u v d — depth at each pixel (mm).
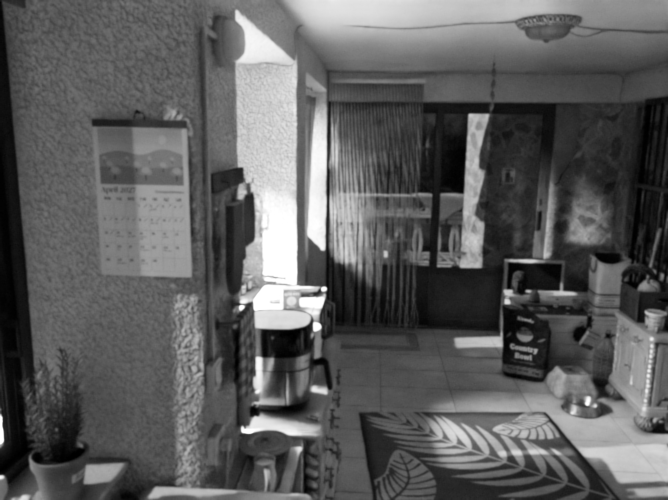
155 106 1461
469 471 3267
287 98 3264
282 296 2645
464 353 5041
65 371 1480
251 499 1557
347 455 3416
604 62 4444
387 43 3632
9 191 1481
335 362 2773
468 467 3306
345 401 4102
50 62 1457
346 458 3384
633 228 4700
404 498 3016
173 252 1512
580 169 5303
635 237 4712
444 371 4655
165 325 1565
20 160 1508
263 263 3448
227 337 1837
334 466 2926
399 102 5196
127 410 1618
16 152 1506
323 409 2283
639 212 4674
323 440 2340
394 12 2715
